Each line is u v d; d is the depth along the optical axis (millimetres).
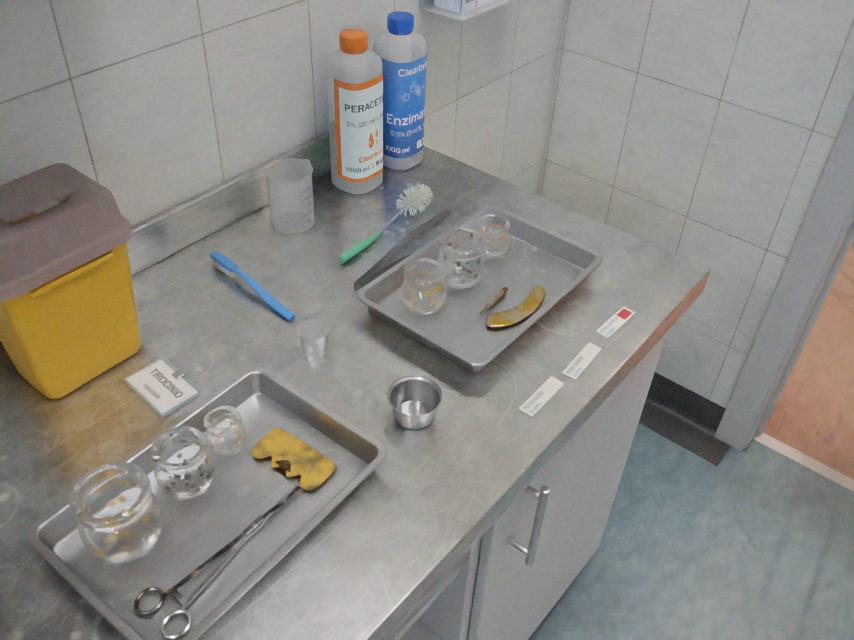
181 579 769
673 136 1781
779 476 2034
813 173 1616
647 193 1901
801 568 1825
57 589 756
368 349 1033
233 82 1142
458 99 1622
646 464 2051
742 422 2041
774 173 1671
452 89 1589
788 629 1707
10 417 921
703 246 1873
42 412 929
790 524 1919
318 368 1003
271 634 730
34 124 932
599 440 1268
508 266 1182
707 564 1827
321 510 800
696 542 1872
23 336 860
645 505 1950
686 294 1148
